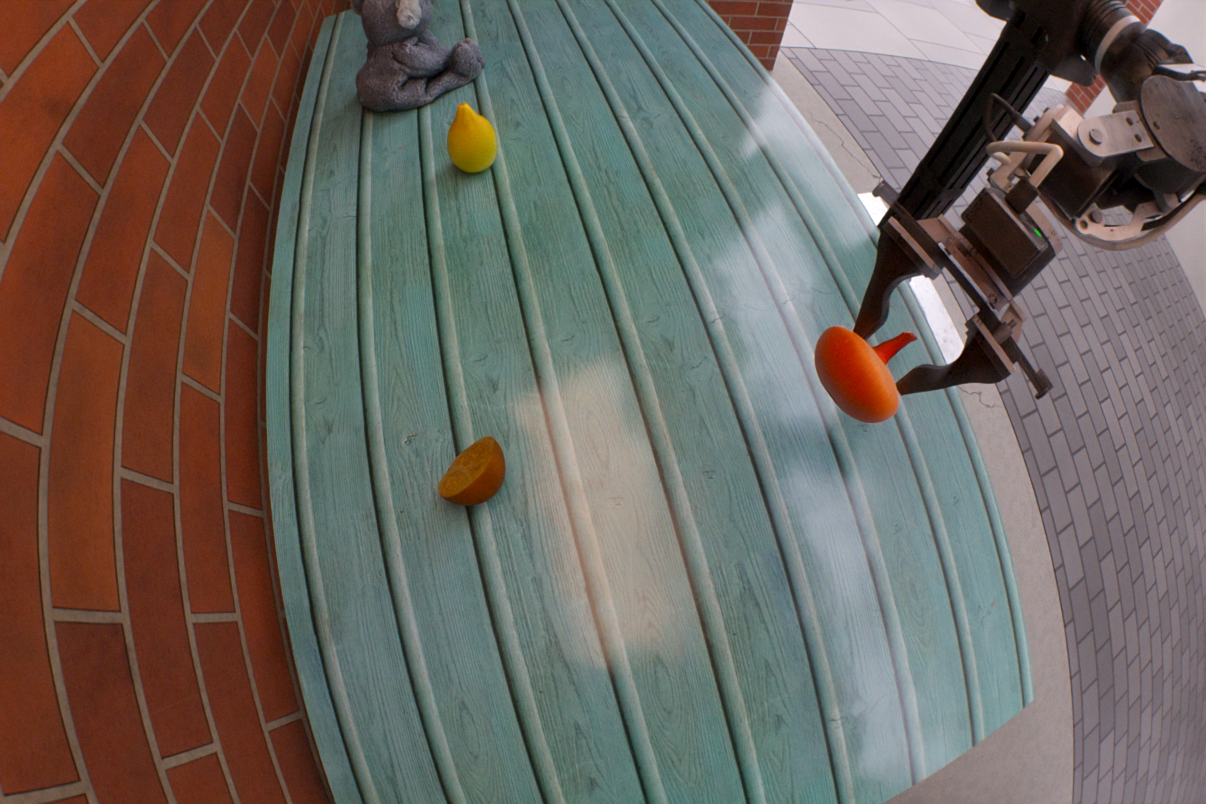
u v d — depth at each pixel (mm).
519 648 392
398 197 561
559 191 559
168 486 327
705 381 476
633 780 348
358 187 570
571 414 465
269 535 474
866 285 518
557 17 714
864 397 279
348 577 410
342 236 542
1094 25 216
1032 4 273
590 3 735
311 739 394
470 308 505
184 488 349
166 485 325
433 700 373
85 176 244
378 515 431
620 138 593
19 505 161
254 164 580
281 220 557
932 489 435
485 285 514
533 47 676
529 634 396
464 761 353
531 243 533
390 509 433
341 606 400
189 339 400
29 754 92
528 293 510
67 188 223
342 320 502
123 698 192
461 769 350
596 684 381
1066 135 163
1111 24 196
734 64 665
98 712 164
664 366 482
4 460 155
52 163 201
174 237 385
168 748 209
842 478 442
